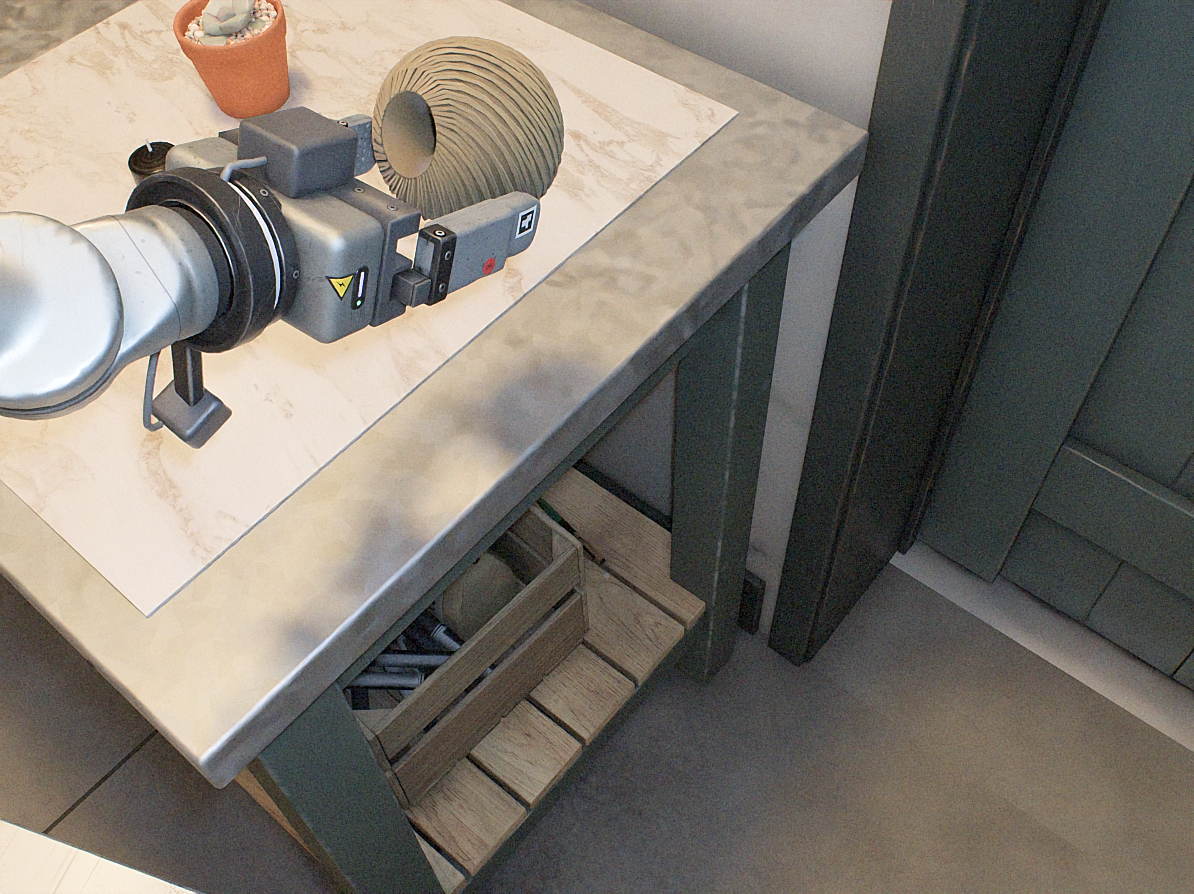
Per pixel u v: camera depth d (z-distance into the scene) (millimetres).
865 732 1438
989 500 1436
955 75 773
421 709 1060
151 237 393
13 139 853
